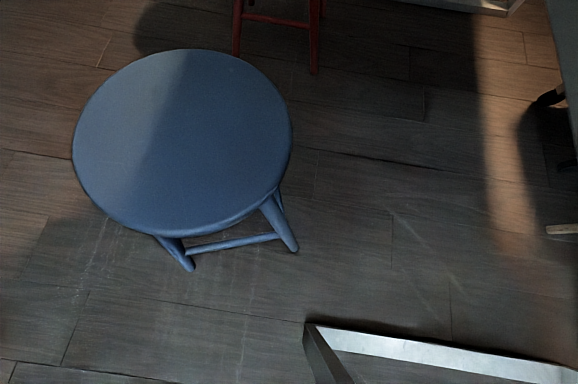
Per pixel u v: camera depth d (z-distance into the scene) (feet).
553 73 3.250
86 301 2.156
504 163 2.813
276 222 1.516
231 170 1.025
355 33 3.261
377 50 3.197
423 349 2.115
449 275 2.406
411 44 3.262
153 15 3.141
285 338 2.162
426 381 2.130
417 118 2.923
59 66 2.835
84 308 2.140
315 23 2.490
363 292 2.313
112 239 2.318
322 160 2.686
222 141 1.065
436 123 2.918
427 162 2.757
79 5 3.110
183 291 2.224
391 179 2.669
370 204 2.572
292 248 2.221
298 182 2.595
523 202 2.683
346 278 2.341
